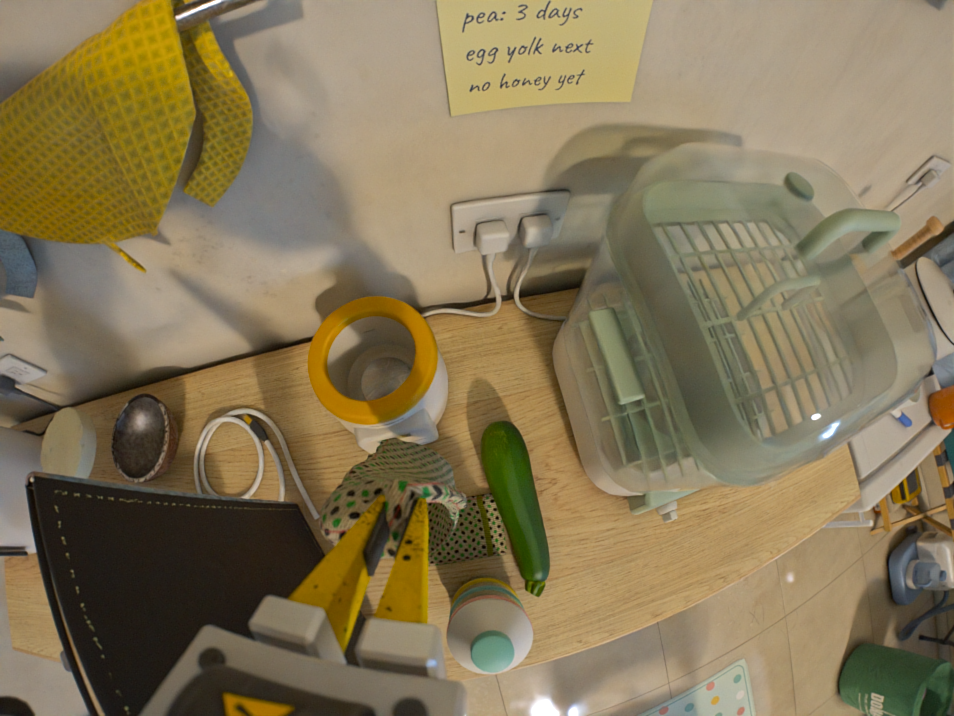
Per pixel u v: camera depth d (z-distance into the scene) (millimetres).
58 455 312
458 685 54
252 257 325
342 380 388
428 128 250
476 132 263
